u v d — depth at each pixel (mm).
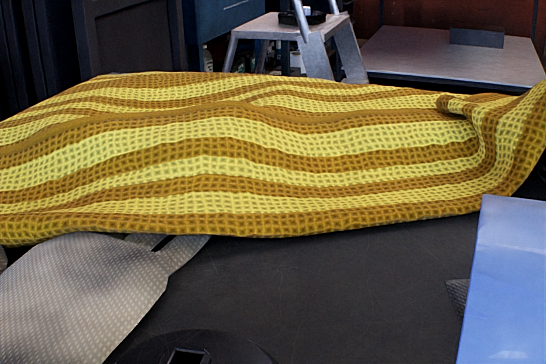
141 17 1547
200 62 2064
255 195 335
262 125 379
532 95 365
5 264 287
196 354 184
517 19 4564
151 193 329
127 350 238
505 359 124
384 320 254
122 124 371
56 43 1310
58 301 244
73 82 1393
